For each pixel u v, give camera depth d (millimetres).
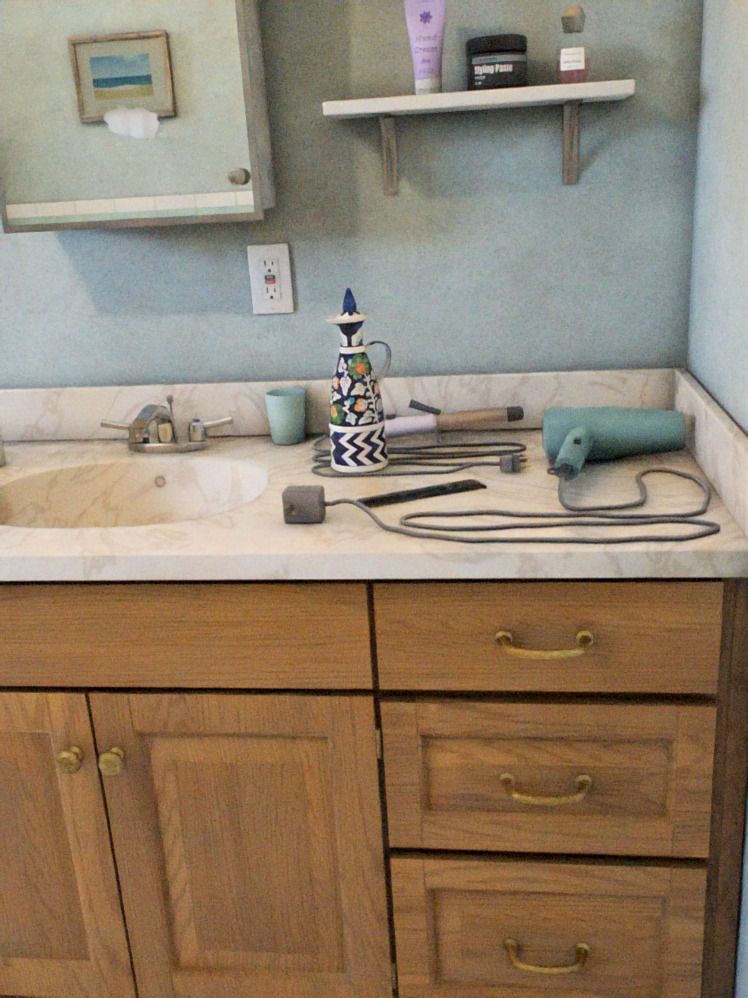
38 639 1265
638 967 1319
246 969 1408
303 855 1325
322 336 1654
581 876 1280
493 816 1271
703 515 1204
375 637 1229
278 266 1620
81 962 1441
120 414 1720
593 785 1235
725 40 1291
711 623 1146
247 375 1692
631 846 1256
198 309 1666
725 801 1242
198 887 1364
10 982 1462
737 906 1290
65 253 1663
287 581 1202
